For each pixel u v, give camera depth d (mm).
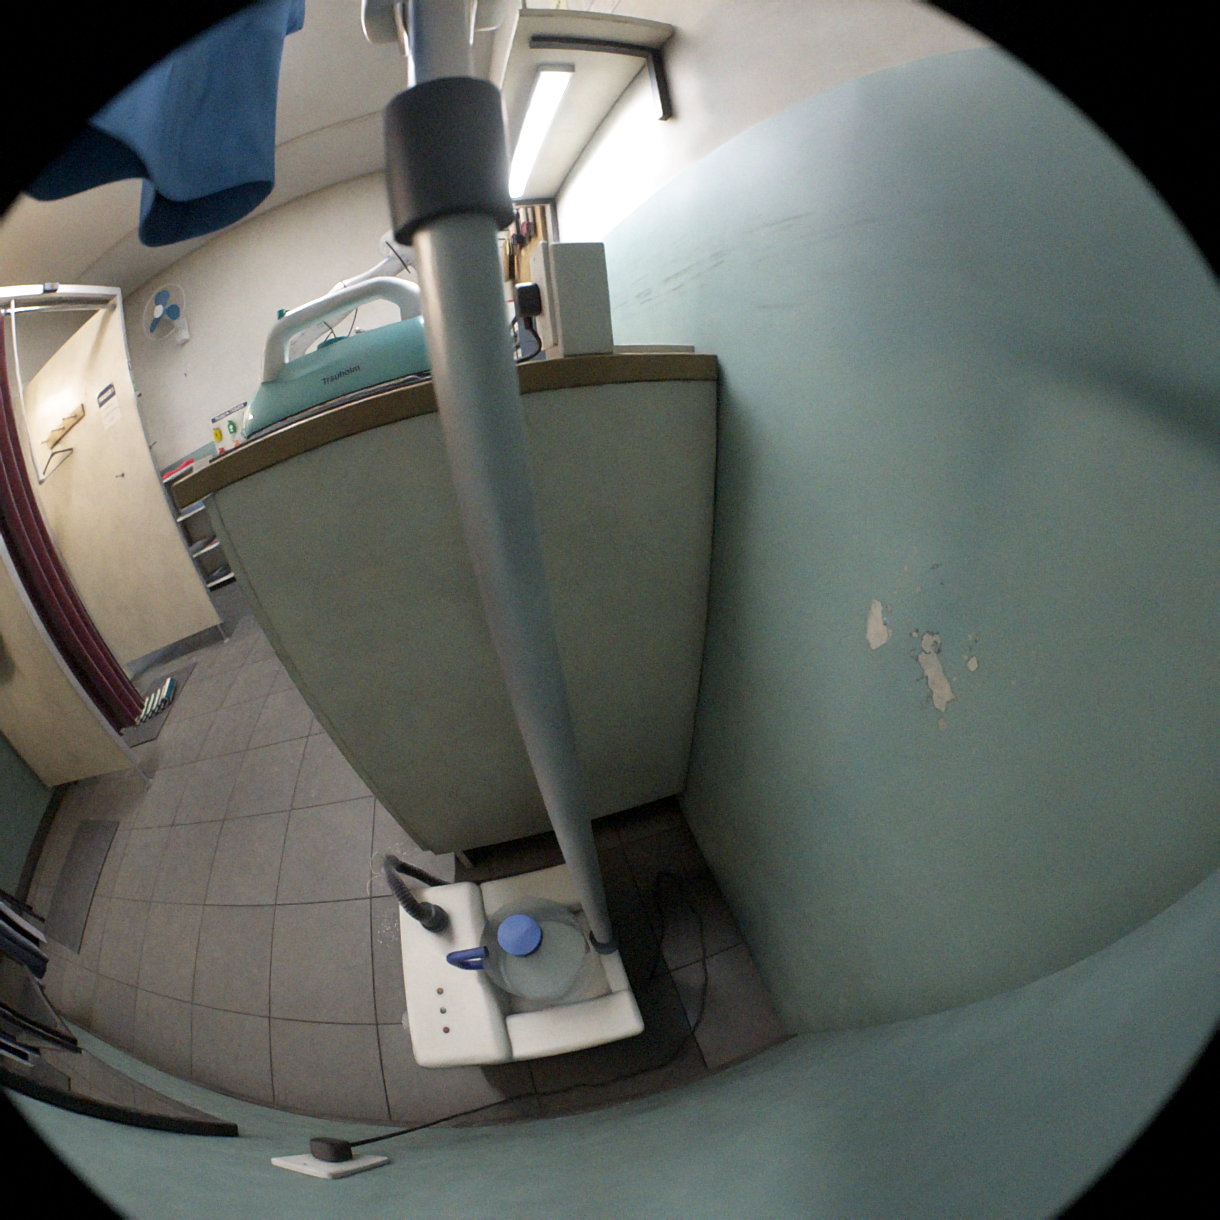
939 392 154
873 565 258
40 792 681
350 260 1633
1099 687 98
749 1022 519
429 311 82
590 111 247
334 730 512
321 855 841
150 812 881
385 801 627
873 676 283
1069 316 52
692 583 526
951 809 211
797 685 394
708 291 317
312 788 1008
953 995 176
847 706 321
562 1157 200
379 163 1135
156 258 776
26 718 563
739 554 446
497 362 94
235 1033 427
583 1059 502
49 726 643
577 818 237
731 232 241
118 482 1025
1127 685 80
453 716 552
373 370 335
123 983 384
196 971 516
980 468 148
